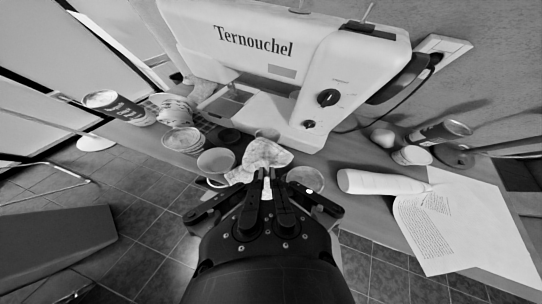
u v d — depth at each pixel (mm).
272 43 157
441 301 729
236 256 63
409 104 415
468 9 223
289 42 150
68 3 778
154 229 803
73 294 582
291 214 82
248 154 245
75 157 1008
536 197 804
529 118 339
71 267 687
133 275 690
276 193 106
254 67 199
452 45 243
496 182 363
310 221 84
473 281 788
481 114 370
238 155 345
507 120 361
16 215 530
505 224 301
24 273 461
